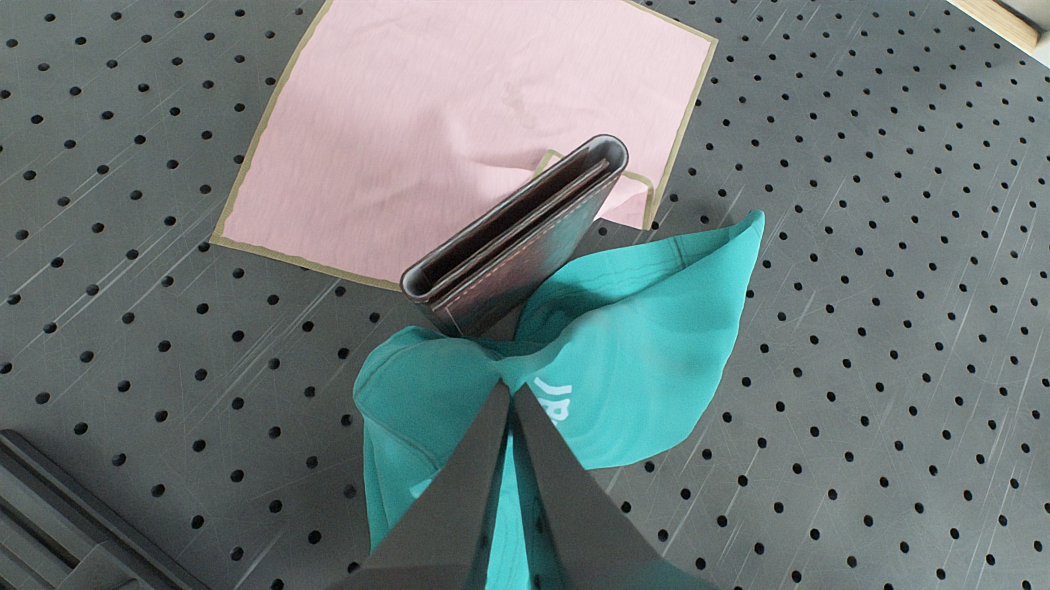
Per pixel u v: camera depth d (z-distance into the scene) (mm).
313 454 200
